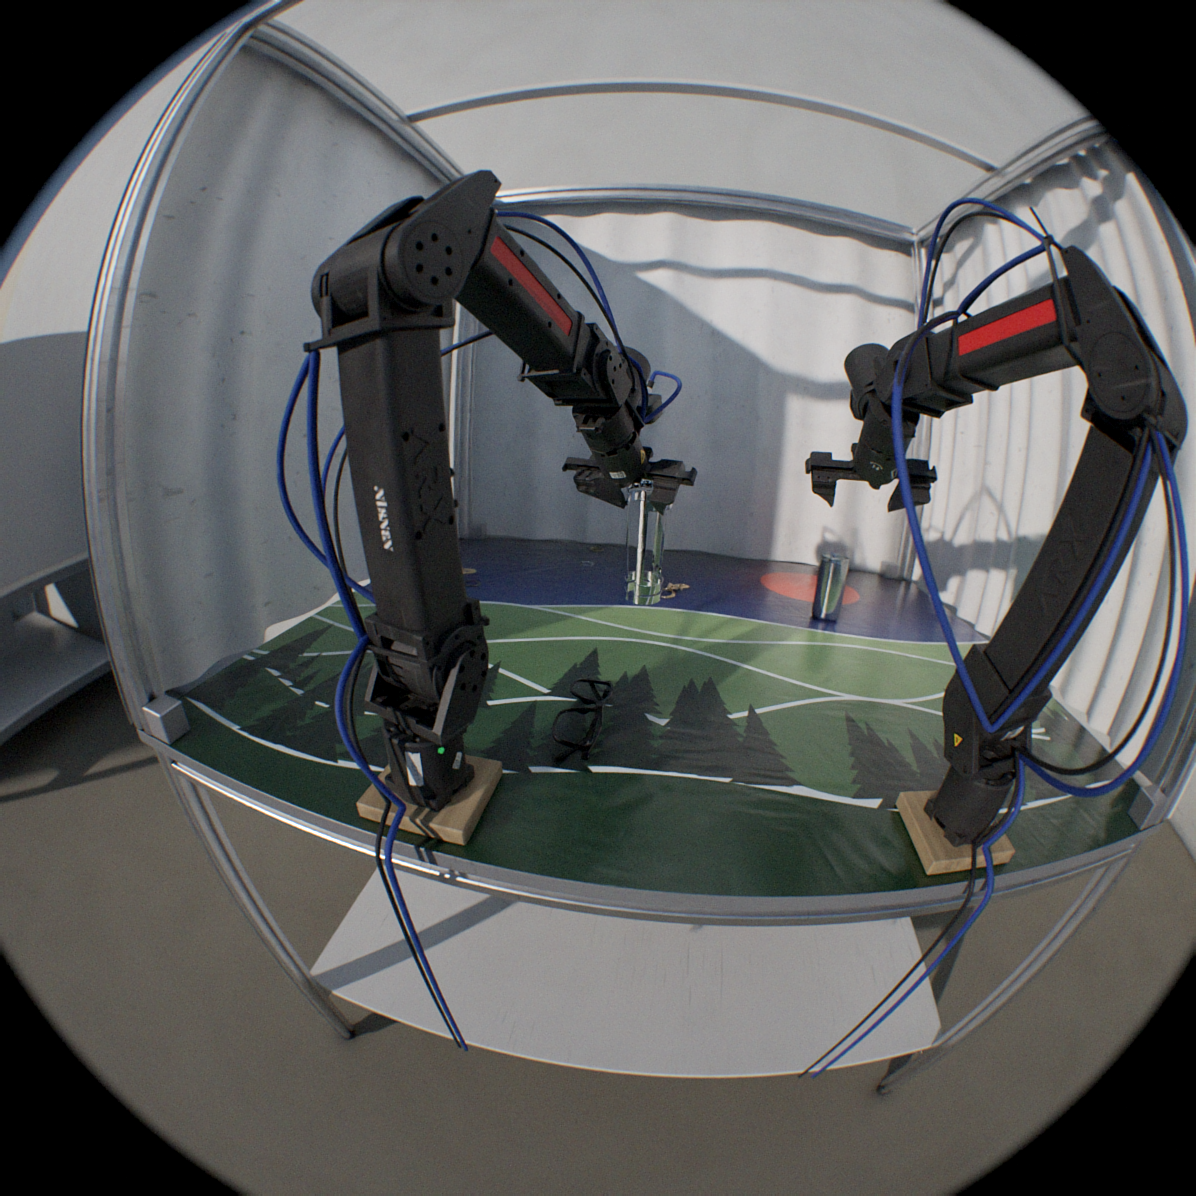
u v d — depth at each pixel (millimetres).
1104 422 172
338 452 777
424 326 251
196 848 1020
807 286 992
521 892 335
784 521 1189
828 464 534
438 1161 405
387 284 210
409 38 768
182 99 130
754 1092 591
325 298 225
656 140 921
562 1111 569
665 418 1148
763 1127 499
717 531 1232
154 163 172
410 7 673
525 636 703
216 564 530
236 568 555
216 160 288
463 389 1157
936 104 660
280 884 1010
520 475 1263
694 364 1115
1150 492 151
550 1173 417
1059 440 547
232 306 443
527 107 907
